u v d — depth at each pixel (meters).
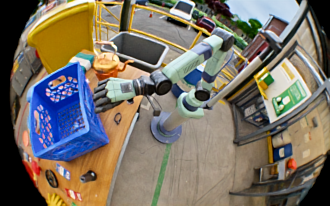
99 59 0.471
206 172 1.285
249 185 1.284
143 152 1.179
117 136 0.466
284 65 1.004
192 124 1.680
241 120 2.216
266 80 1.289
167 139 1.350
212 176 1.268
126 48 1.454
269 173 1.343
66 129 0.335
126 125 0.517
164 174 1.103
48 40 0.315
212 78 0.566
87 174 0.236
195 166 1.297
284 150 1.532
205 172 1.281
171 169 1.173
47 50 0.369
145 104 1.562
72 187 0.176
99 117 0.460
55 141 0.224
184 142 1.460
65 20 0.366
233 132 1.929
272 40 0.290
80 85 0.259
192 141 1.512
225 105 2.282
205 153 1.468
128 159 1.055
